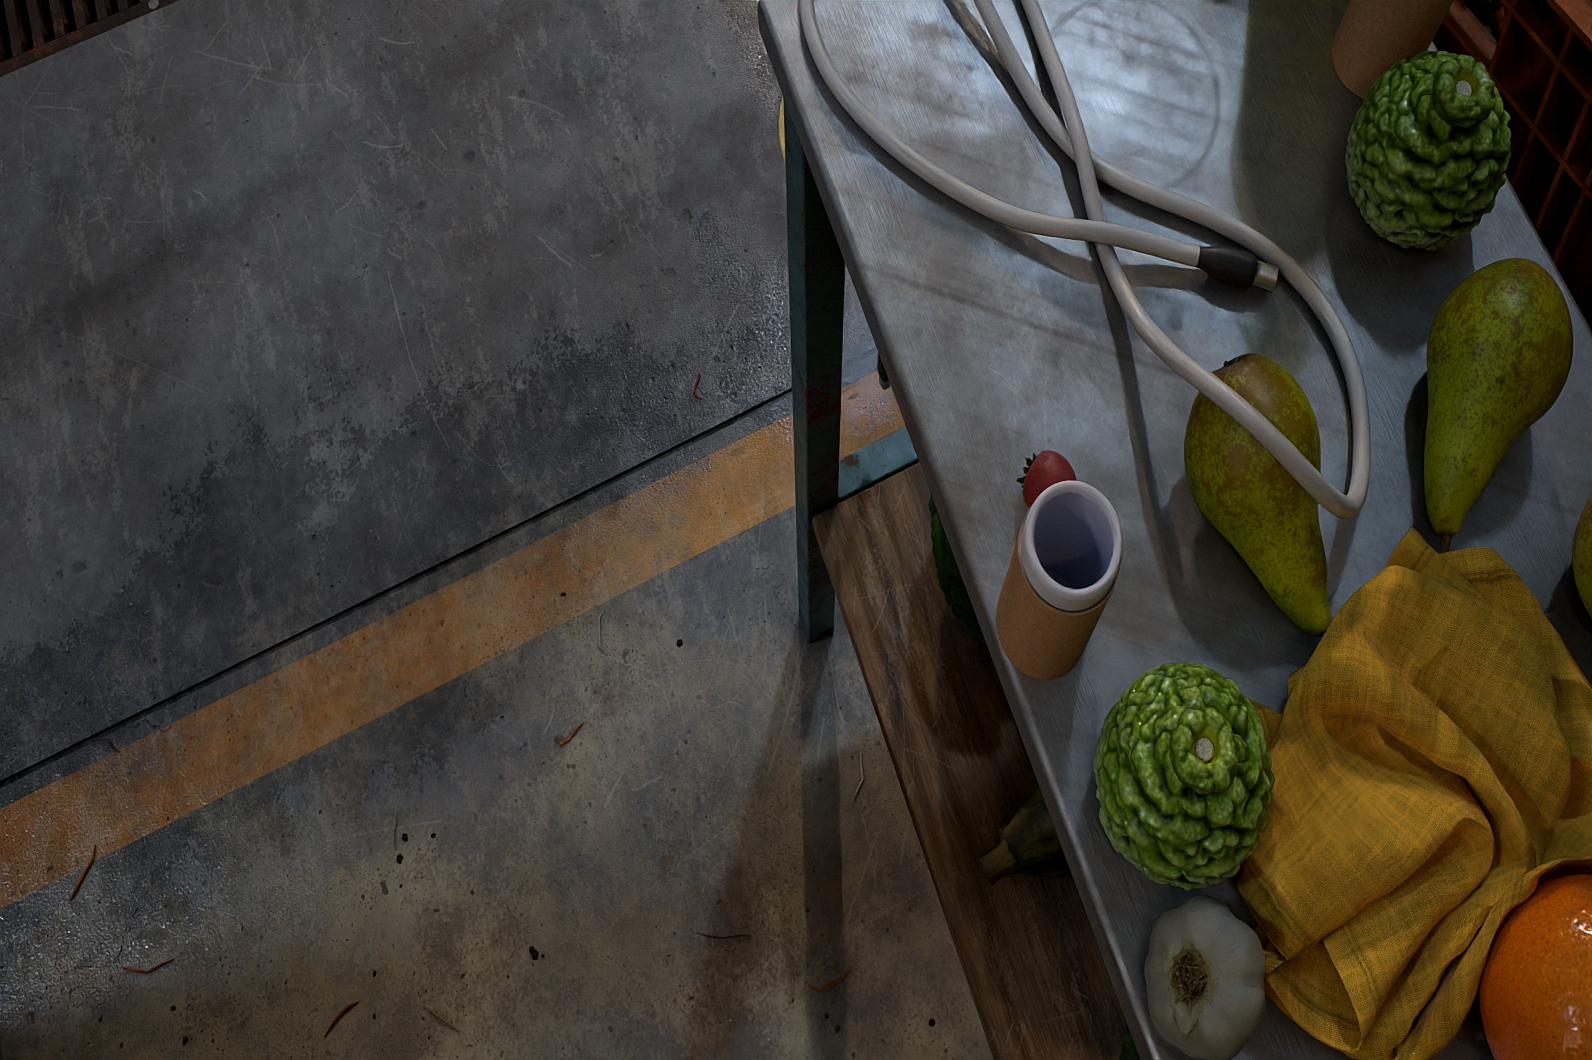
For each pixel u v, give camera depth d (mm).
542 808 1338
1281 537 559
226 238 1536
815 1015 1275
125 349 1497
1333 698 545
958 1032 1267
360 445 1457
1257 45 671
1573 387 614
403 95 1588
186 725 1370
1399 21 618
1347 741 553
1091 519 536
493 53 1603
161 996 1292
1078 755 569
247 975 1296
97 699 1380
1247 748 511
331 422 1466
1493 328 564
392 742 1360
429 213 1540
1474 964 505
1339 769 543
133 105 1592
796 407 1009
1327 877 524
